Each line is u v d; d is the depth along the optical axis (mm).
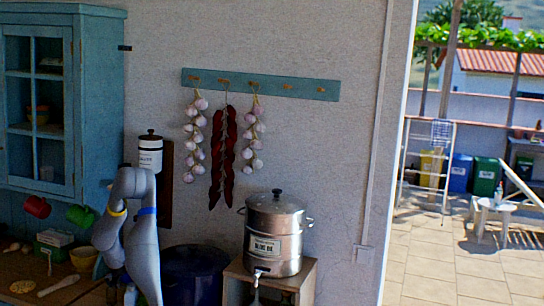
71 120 1905
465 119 10526
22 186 2053
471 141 7479
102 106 1997
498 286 4234
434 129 5985
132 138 2164
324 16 1791
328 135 1860
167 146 2087
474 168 7213
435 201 6689
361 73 1780
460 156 7195
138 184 1371
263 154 1965
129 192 1365
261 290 2073
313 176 1909
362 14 1744
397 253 4832
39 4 1836
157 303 1253
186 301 1768
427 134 7681
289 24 1840
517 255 4956
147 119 2122
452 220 5938
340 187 1879
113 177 2128
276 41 1868
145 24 2046
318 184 1907
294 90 1855
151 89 2089
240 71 1938
